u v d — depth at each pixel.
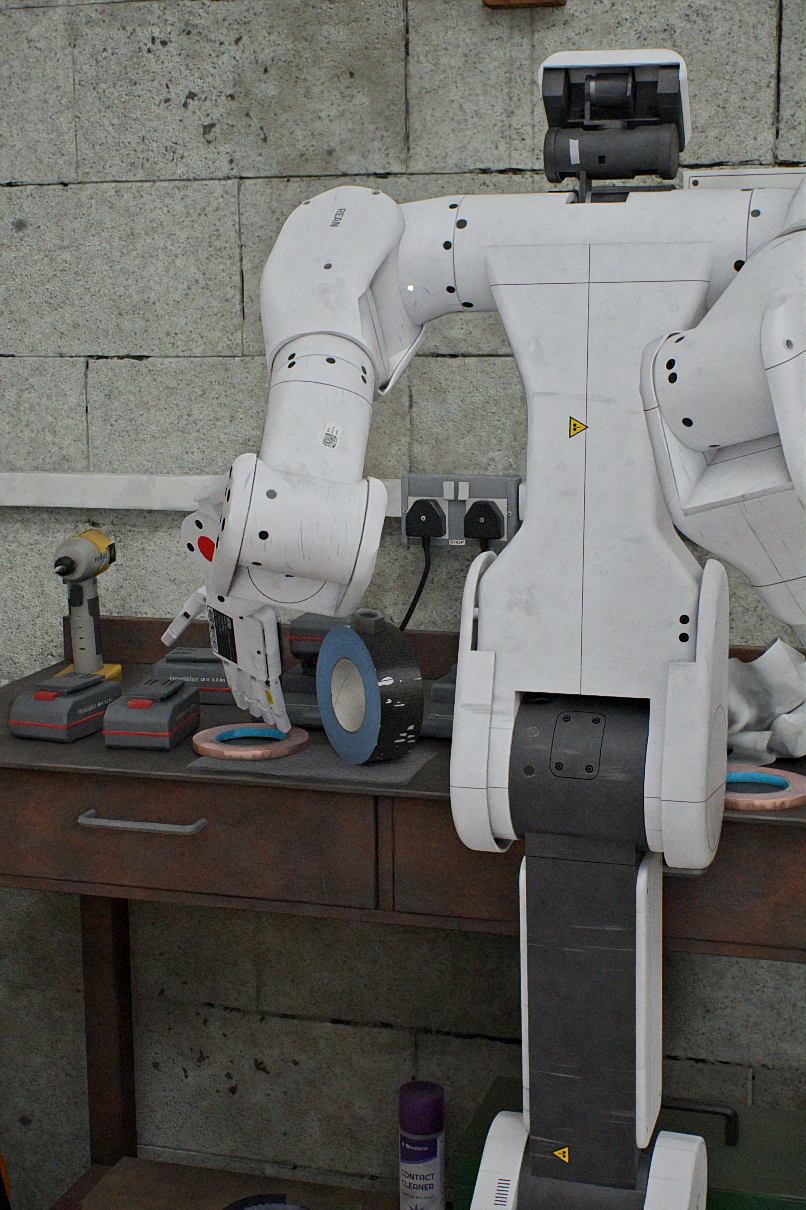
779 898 1.734
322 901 1.875
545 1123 1.631
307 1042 2.496
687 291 1.495
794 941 1.737
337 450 1.446
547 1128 1.632
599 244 1.516
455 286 1.568
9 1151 2.670
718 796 1.578
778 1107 2.316
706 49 2.123
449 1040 2.433
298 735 1.976
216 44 2.295
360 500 1.430
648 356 1.283
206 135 2.319
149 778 1.883
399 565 2.342
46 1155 2.652
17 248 2.423
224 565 1.446
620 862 1.550
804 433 1.200
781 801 1.721
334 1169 2.517
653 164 1.533
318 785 1.827
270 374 1.525
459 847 1.821
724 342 1.236
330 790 1.824
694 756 1.489
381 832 1.848
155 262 2.369
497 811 1.560
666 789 1.494
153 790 1.911
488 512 2.226
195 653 2.194
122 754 1.950
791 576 1.258
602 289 1.516
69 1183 2.649
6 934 2.608
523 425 2.263
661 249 1.500
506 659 1.557
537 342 1.535
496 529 2.227
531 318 1.536
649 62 1.527
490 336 2.256
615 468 1.521
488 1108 2.153
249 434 2.370
